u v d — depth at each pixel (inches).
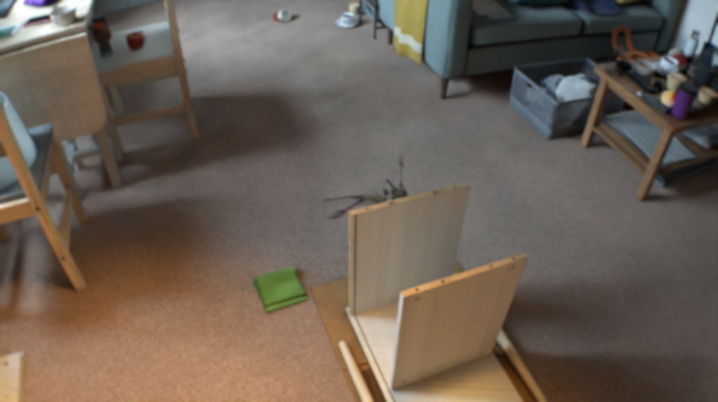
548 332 61.93
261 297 64.91
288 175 83.90
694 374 56.11
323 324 62.73
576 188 82.93
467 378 56.38
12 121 53.83
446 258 62.11
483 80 109.29
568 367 58.06
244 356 58.95
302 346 60.29
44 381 54.10
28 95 62.59
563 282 67.98
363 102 101.07
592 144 92.69
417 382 56.03
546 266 70.15
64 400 52.57
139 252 70.60
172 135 92.14
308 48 119.10
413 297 44.32
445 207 55.71
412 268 60.81
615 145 83.94
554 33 98.01
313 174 84.19
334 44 120.87
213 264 69.44
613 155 90.33
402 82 107.44
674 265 70.08
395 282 61.40
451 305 47.73
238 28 128.37
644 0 111.31
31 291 64.16
